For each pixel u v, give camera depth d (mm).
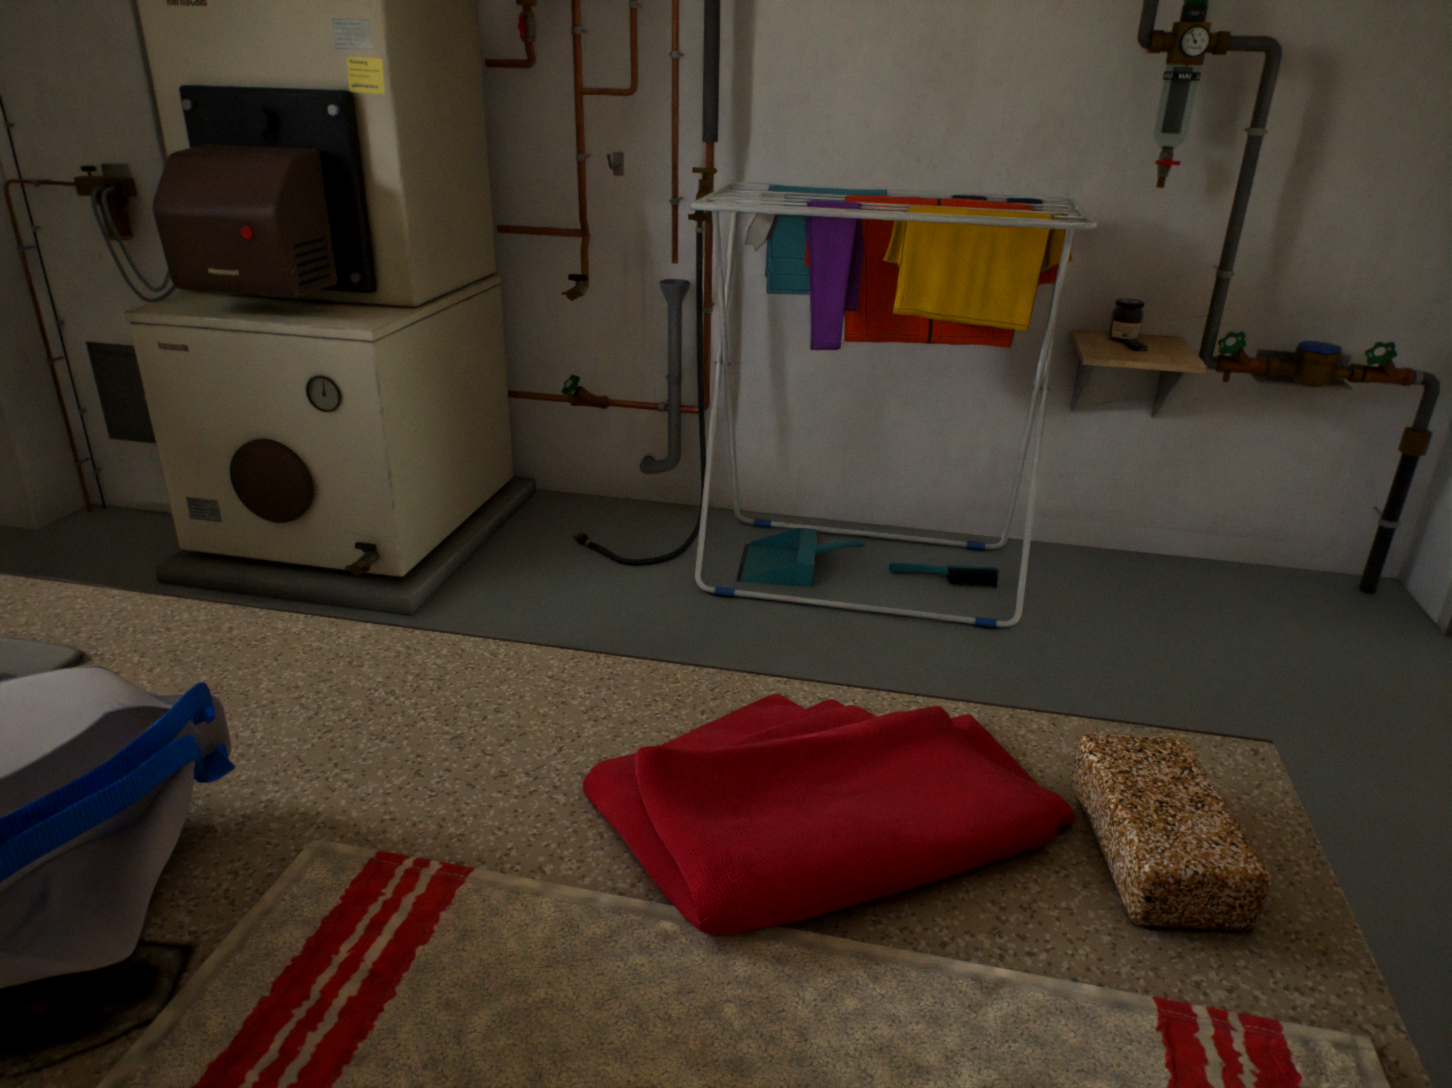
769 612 2533
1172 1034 381
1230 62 2378
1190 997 401
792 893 419
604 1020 381
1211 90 2409
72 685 415
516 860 461
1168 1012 390
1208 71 2395
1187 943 426
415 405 2458
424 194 2411
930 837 452
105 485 2994
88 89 2497
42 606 661
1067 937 428
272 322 2276
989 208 2320
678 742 539
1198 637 2470
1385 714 2188
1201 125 2443
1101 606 2603
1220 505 2807
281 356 2305
